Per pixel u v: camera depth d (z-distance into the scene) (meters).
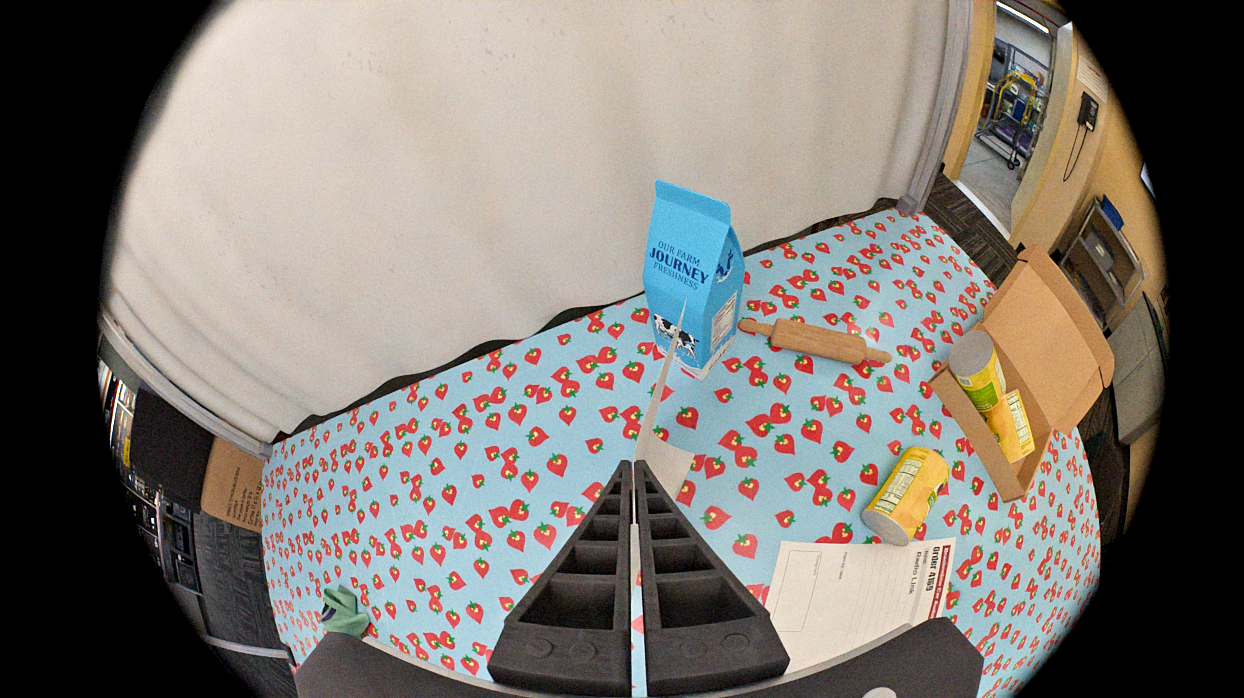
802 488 0.336
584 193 0.377
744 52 0.284
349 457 0.449
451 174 0.302
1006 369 0.296
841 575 0.258
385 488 0.408
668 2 0.225
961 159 1.645
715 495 0.354
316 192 0.238
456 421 0.466
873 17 0.241
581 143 0.325
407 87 0.209
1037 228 1.005
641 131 0.350
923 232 0.528
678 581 0.056
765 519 0.325
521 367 0.505
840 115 0.389
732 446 0.385
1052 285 0.206
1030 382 0.247
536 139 0.307
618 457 0.402
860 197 0.553
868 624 0.205
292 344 0.360
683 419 0.417
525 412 0.459
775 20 0.252
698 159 0.402
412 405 0.496
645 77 0.297
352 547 0.342
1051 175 0.700
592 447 0.415
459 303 0.460
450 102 0.249
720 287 0.313
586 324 0.532
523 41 0.217
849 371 0.406
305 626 0.208
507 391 0.484
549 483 0.394
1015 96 1.609
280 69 0.111
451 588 0.311
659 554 0.071
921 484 0.238
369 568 0.321
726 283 0.318
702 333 0.341
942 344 0.388
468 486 0.402
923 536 0.249
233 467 0.434
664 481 0.368
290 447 0.477
